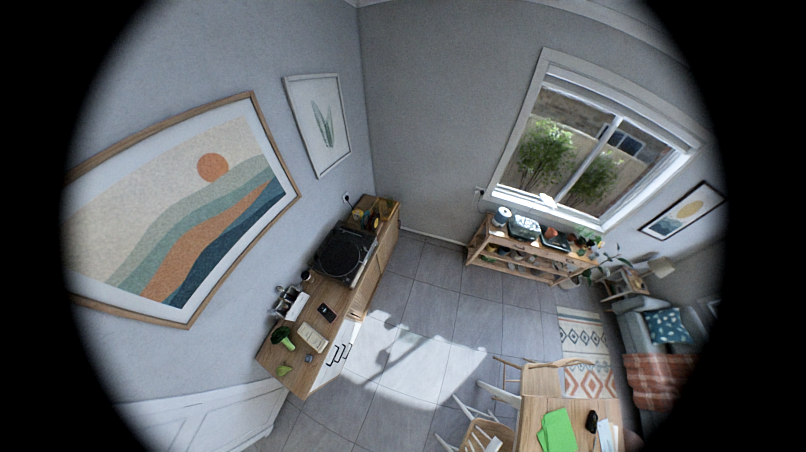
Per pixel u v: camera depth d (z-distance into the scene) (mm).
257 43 309
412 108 1058
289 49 424
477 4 428
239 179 462
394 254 2020
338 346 787
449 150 1218
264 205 606
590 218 1074
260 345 662
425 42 678
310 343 684
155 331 201
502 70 648
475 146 1103
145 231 194
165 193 234
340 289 949
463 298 1594
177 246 284
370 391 1010
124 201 138
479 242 1694
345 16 555
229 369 453
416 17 572
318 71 614
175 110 200
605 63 330
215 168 364
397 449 671
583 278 1540
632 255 935
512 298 1529
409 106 1053
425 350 1258
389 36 698
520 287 1608
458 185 1442
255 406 571
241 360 528
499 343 1222
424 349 1265
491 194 1362
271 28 315
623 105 409
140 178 166
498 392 709
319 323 795
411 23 607
